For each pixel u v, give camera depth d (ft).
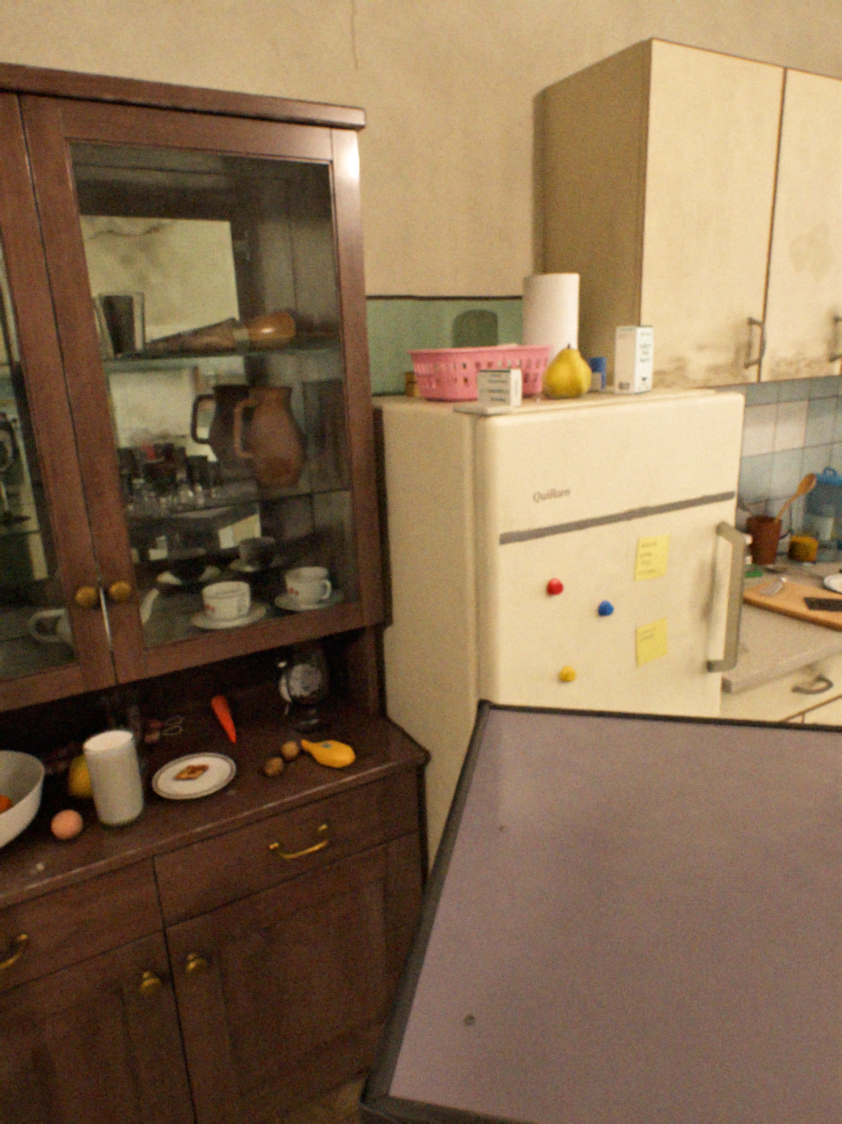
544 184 5.584
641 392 4.376
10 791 4.107
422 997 1.809
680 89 4.762
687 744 2.872
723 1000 1.764
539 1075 1.604
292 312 4.218
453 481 3.835
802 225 5.618
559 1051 1.656
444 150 5.140
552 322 4.891
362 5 4.654
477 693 4.068
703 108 4.891
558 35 5.376
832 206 5.738
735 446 4.366
